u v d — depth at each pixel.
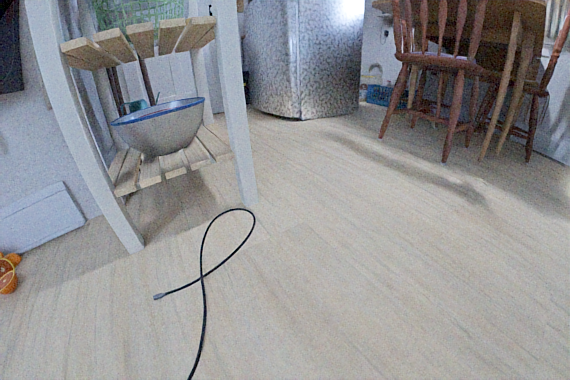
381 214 0.543
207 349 0.278
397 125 1.327
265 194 0.637
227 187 0.679
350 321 0.317
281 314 0.333
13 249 0.374
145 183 0.391
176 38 0.370
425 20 0.614
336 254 0.439
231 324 0.316
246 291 0.370
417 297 0.340
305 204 0.589
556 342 0.199
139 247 0.441
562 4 0.501
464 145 1.052
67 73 0.215
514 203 0.563
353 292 0.362
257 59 1.331
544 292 0.286
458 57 0.636
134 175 0.411
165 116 0.400
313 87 1.263
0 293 0.243
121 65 1.169
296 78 1.182
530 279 0.321
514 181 0.698
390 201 0.591
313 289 0.372
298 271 0.406
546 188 0.651
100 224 0.529
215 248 0.459
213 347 0.281
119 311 0.312
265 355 0.275
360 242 0.464
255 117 1.541
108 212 0.361
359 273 0.396
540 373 0.173
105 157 0.529
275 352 0.279
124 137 0.406
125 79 1.209
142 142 0.419
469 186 0.658
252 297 0.360
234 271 0.407
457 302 0.318
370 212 0.552
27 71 0.260
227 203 0.603
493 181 0.693
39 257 0.394
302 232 0.498
